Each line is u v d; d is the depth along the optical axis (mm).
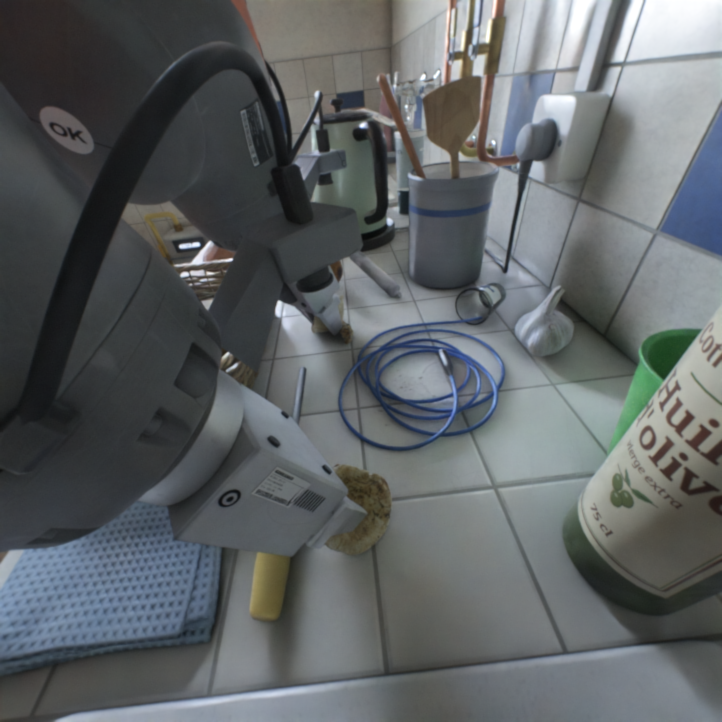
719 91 234
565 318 339
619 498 159
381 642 188
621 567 170
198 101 171
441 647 184
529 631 186
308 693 169
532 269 498
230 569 226
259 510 133
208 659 190
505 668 169
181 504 122
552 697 159
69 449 70
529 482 252
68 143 162
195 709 168
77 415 65
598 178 352
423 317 442
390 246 648
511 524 230
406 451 284
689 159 259
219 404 122
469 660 179
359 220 612
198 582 211
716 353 109
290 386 363
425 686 167
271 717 163
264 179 233
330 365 384
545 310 338
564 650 178
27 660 189
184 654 193
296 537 157
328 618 199
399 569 216
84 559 229
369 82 1355
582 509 193
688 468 123
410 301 478
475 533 228
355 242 124
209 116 181
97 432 73
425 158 999
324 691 169
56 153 80
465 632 188
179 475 112
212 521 120
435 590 205
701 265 260
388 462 278
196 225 258
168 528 241
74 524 81
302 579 217
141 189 190
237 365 299
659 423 134
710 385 111
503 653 180
